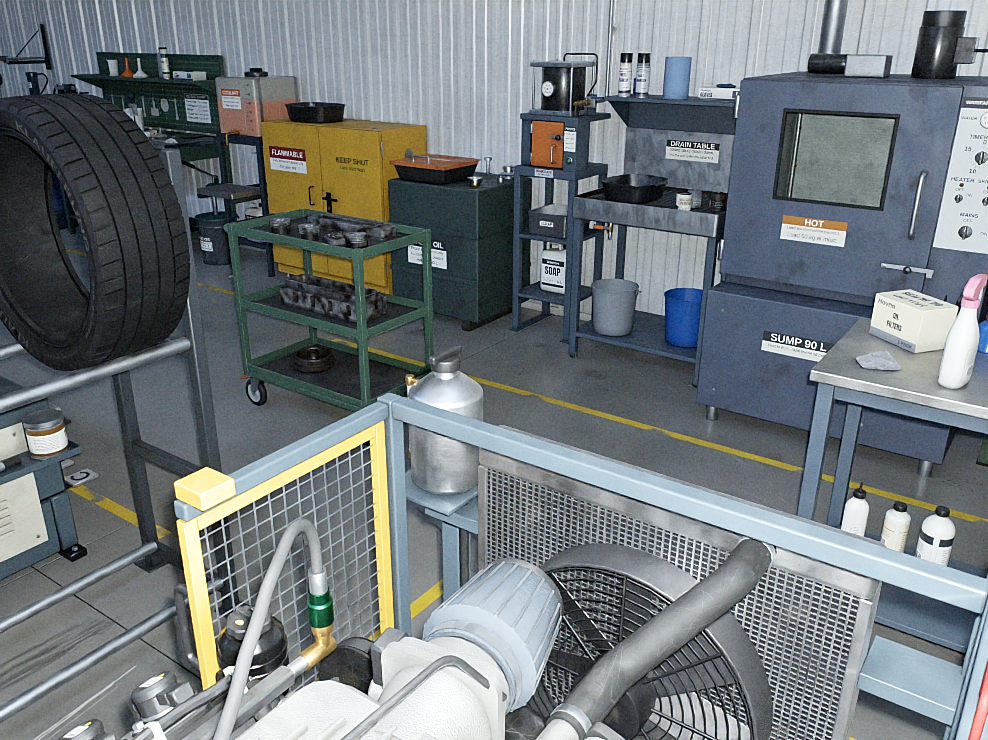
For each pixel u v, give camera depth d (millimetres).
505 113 5191
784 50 4148
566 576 1298
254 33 6246
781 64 4181
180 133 6982
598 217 4307
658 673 1204
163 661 2431
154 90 7072
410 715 759
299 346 4256
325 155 5510
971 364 2017
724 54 4326
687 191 4186
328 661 1096
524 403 4118
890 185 3268
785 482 3402
